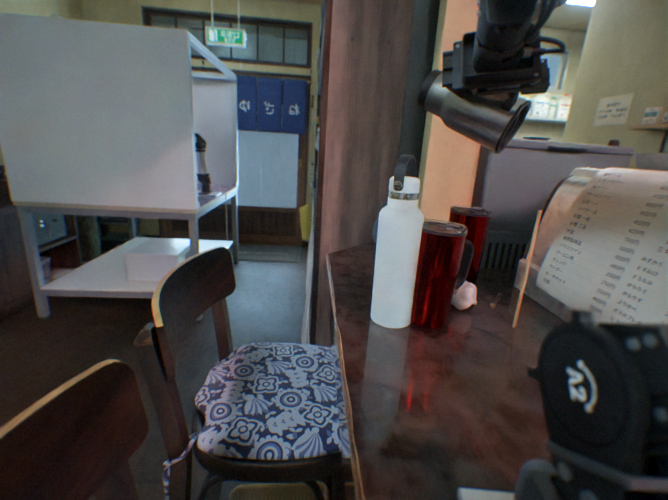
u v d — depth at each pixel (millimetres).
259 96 3765
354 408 399
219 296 948
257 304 2728
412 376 462
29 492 349
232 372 886
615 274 557
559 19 3614
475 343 554
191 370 1906
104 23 1859
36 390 1687
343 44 1014
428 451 348
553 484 246
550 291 684
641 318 500
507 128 510
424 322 582
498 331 597
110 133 2010
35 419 358
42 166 2031
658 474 223
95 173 2064
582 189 676
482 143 556
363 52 1024
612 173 639
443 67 489
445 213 885
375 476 317
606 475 186
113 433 449
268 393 821
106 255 2909
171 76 1953
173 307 726
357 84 1047
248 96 3759
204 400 793
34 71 1895
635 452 177
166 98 1982
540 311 686
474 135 553
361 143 1096
